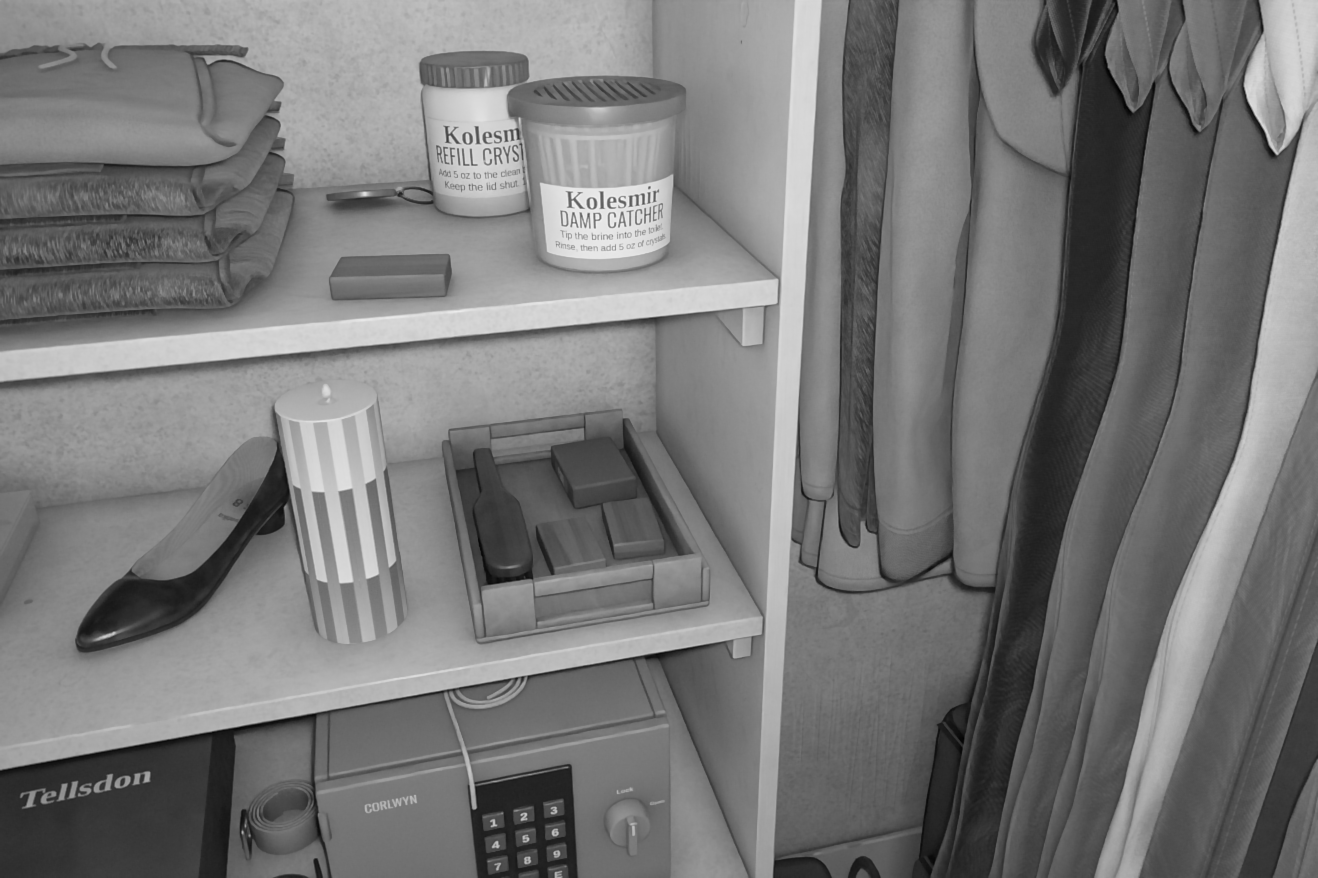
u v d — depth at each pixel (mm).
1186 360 623
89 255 683
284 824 1106
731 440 955
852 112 907
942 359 902
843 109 911
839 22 917
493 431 1135
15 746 798
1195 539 678
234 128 700
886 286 903
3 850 968
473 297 757
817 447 1091
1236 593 579
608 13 1028
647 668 1051
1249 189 577
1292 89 485
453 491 1038
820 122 965
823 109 956
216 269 736
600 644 894
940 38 776
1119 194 694
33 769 1054
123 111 664
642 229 792
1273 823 658
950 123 799
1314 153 517
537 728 979
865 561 1163
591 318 763
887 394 932
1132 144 682
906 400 901
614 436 1175
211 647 895
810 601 1411
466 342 1136
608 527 1012
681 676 1269
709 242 866
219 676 863
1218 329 613
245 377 1093
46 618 933
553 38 1026
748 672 994
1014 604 819
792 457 854
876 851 1644
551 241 800
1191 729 617
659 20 1015
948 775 1475
